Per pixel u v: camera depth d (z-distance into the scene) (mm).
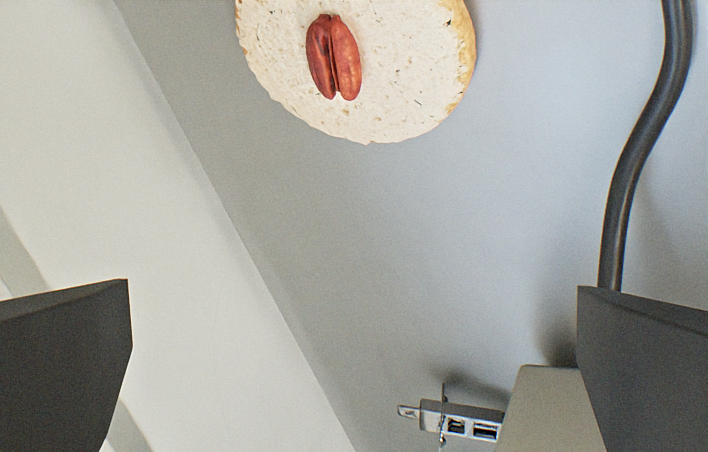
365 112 281
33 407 94
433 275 323
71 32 333
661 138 253
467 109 280
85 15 339
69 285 314
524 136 274
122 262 334
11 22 313
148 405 333
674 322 87
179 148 367
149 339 338
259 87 318
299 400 400
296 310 371
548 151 273
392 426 379
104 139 337
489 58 267
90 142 331
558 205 281
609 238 256
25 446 93
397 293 337
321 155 320
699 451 83
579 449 273
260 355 385
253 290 388
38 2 323
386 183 312
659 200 263
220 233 378
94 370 109
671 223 265
